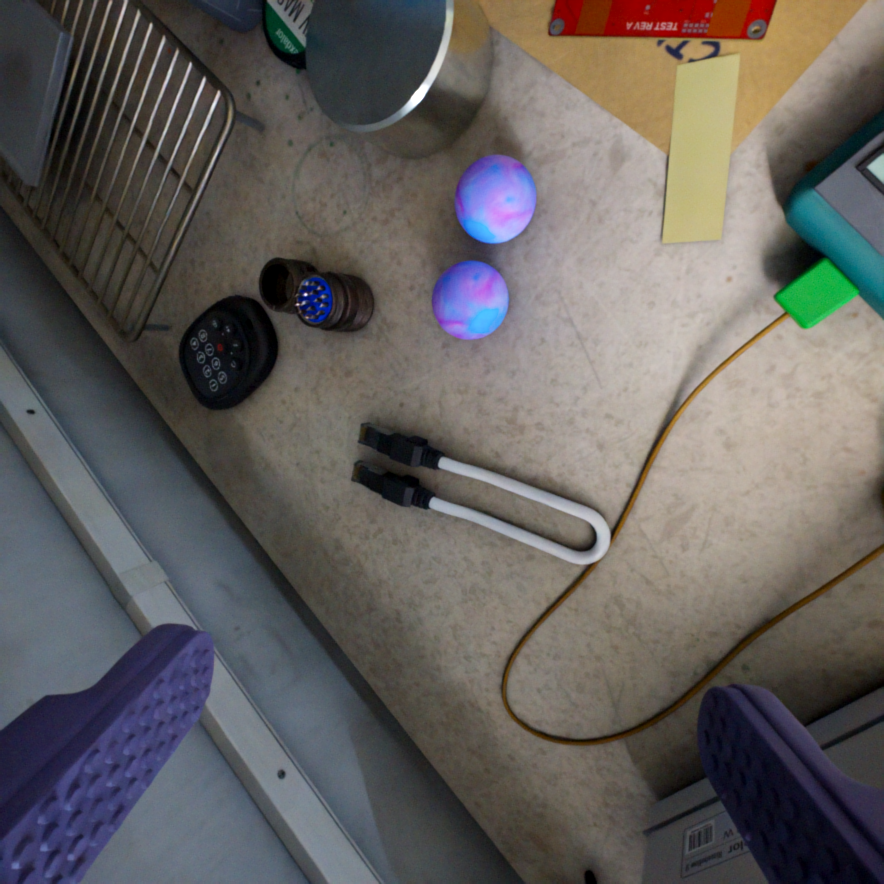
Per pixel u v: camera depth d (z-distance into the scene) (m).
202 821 0.253
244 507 0.371
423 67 0.205
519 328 0.251
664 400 0.226
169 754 0.096
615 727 0.263
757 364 0.207
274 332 0.324
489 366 0.262
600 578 0.254
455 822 0.332
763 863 0.081
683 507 0.230
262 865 0.255
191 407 0.380
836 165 0.166
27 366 0.381
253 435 0.353
